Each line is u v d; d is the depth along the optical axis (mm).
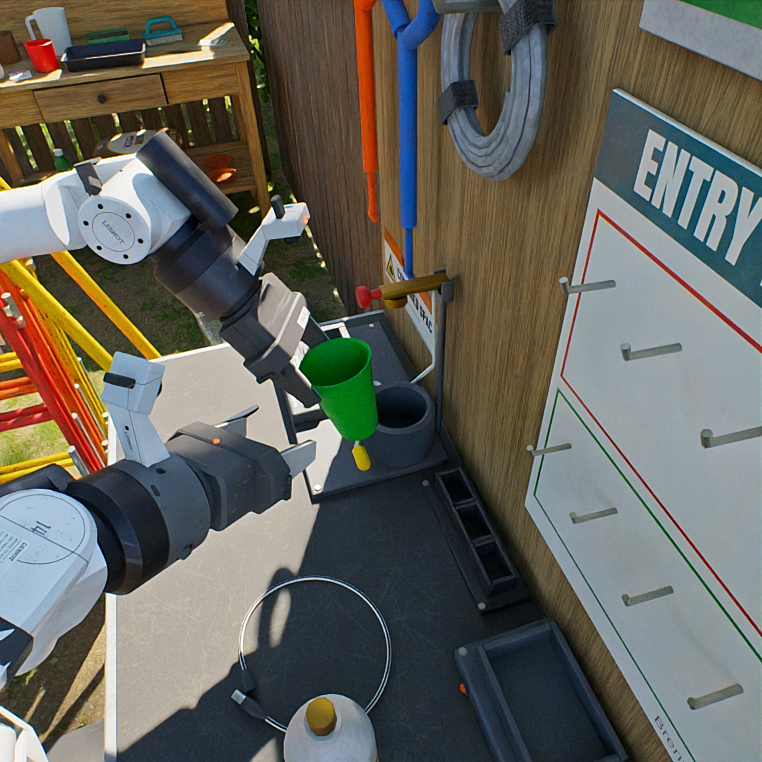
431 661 721
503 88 549
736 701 422
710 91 332
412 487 901
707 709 458
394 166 919
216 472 483
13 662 309
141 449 438
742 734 424
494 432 773
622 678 592
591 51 420
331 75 1828
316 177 2486
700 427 394
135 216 531
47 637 392
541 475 650
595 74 422
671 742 519
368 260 1936
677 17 327
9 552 339
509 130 479
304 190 2900
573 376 536
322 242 2727
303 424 983
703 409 387
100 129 3166
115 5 2680
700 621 441
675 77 354
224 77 2522
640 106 379
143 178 562
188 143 3339
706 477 399
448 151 705
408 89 674
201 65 2449
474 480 899
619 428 485
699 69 336
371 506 880
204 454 509
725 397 366
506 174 513
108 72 2371
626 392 464
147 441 439
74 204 614
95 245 553
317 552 830
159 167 548
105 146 2801
